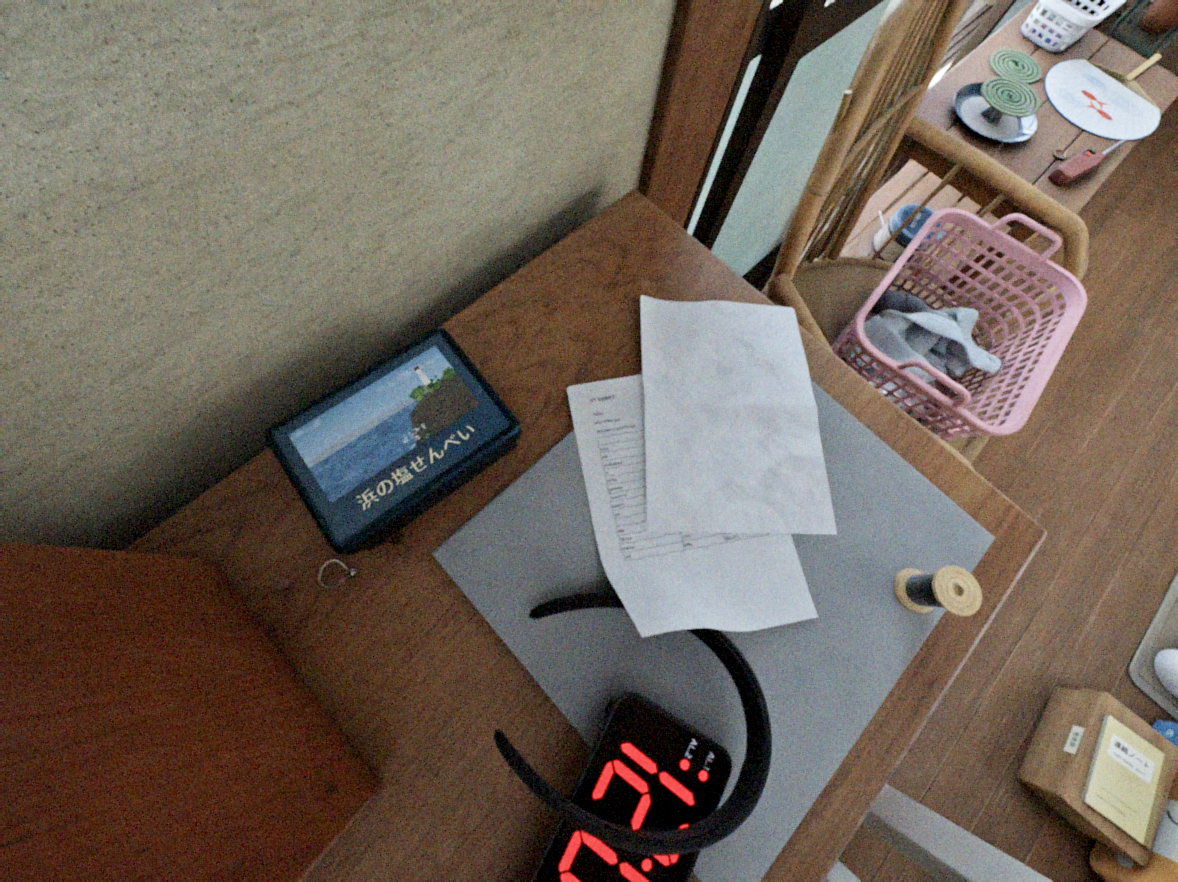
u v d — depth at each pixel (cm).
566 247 42.5
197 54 18.8
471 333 38.9
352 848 26.9
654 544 33.4
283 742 23.9
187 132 20.4
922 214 124.8
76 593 20.6
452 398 31.5
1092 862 100.6
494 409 31.4
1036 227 76.4
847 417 37.9
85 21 16.2
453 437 30.6
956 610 29.3
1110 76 103.9
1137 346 150.2
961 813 103.5
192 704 21.1
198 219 23.2
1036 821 103.9
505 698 30.0
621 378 37.8
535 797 28.3
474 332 38.9
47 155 17.9
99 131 18.4
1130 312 154.8
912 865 99.7
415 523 33.4
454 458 30.1
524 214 41.3
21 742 14.7
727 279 42.3
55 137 17.7
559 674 30.3
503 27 27.3
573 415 36.5
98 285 22.2
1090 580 123.2
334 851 26.8
